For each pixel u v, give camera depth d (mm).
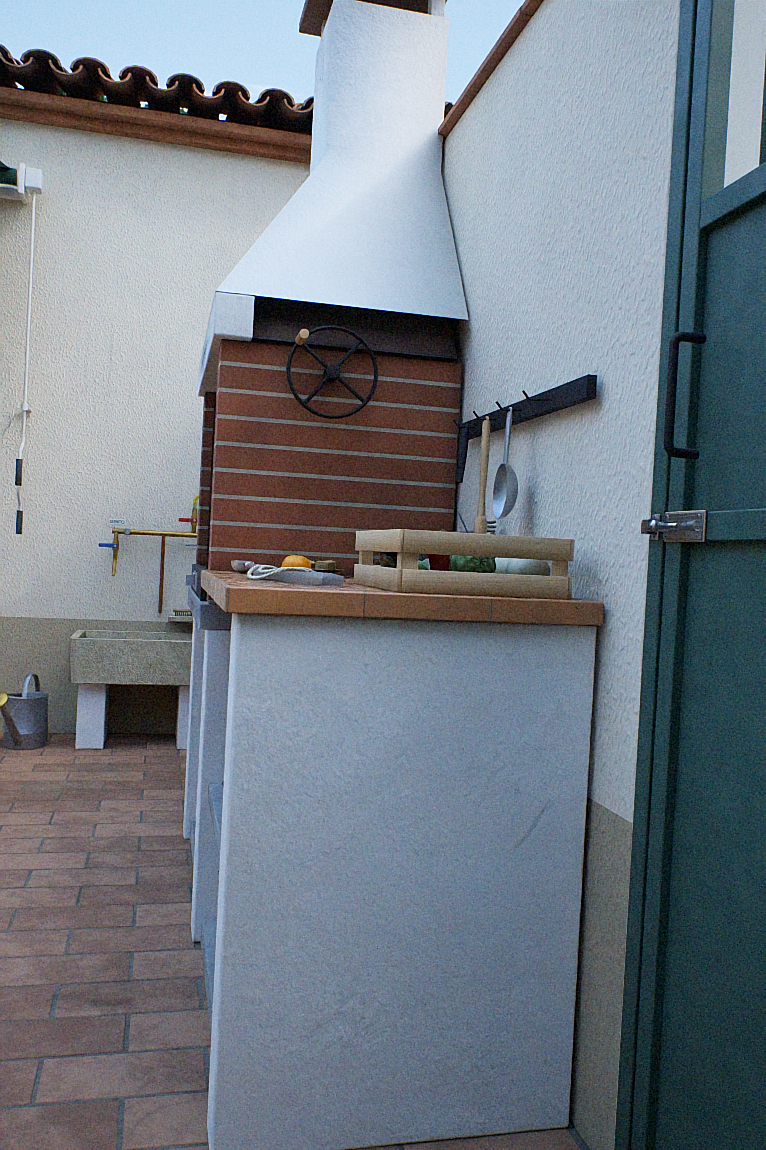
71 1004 1893
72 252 4442
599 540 1577
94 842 2907
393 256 2354
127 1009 1885
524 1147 1508
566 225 1770
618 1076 1433
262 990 1435
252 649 1415
